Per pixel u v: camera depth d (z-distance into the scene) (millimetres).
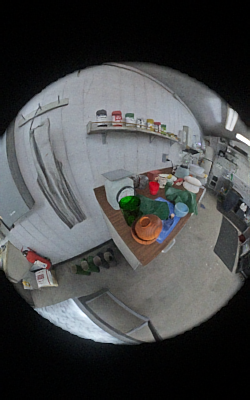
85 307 131
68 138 298
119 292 592
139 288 630
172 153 924
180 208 444
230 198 1100
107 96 205
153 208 449
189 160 1429
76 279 655
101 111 242
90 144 405
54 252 613
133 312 305
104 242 1090
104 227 916
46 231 471
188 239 1077
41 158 231
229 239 702
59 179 360
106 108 281
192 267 693
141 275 775
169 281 638
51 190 367
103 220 846
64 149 323
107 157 527
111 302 462
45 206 401
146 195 611
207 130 1018
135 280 725
